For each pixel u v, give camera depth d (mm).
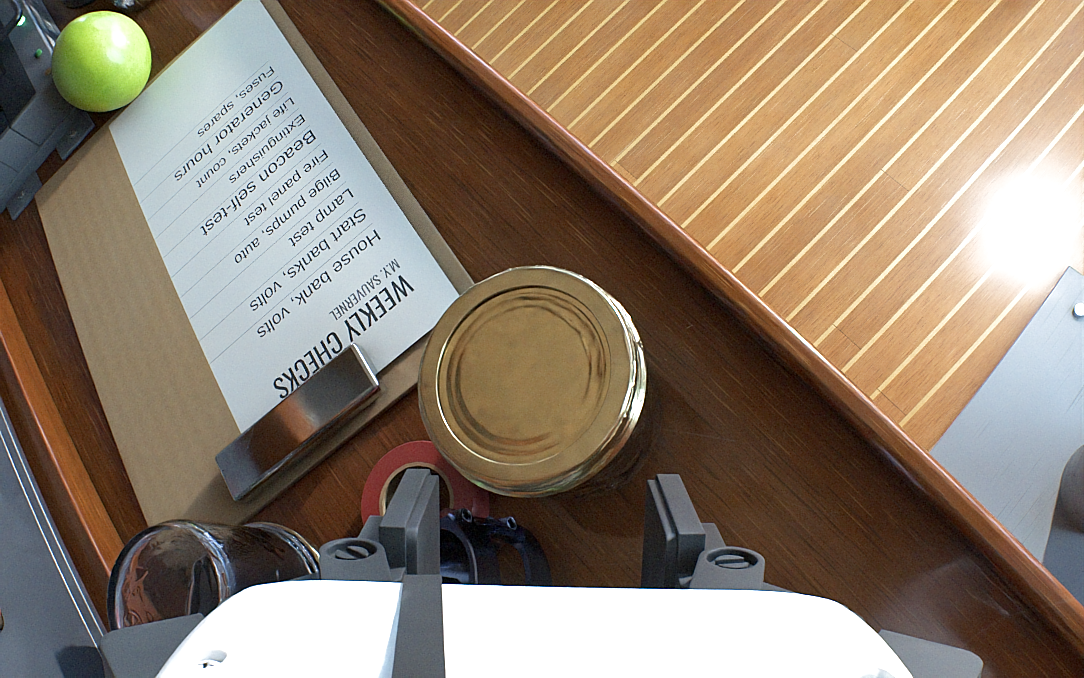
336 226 492
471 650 107
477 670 102
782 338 374
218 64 571
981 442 1146
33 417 506
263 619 118
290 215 507
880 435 348
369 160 500
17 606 387
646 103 1499
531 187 463
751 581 151
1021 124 1261
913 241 1273
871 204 1312
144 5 630
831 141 1364
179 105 573
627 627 116
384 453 446
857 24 1407
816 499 369
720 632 115
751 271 1349
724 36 1487
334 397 446
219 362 495
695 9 1523
